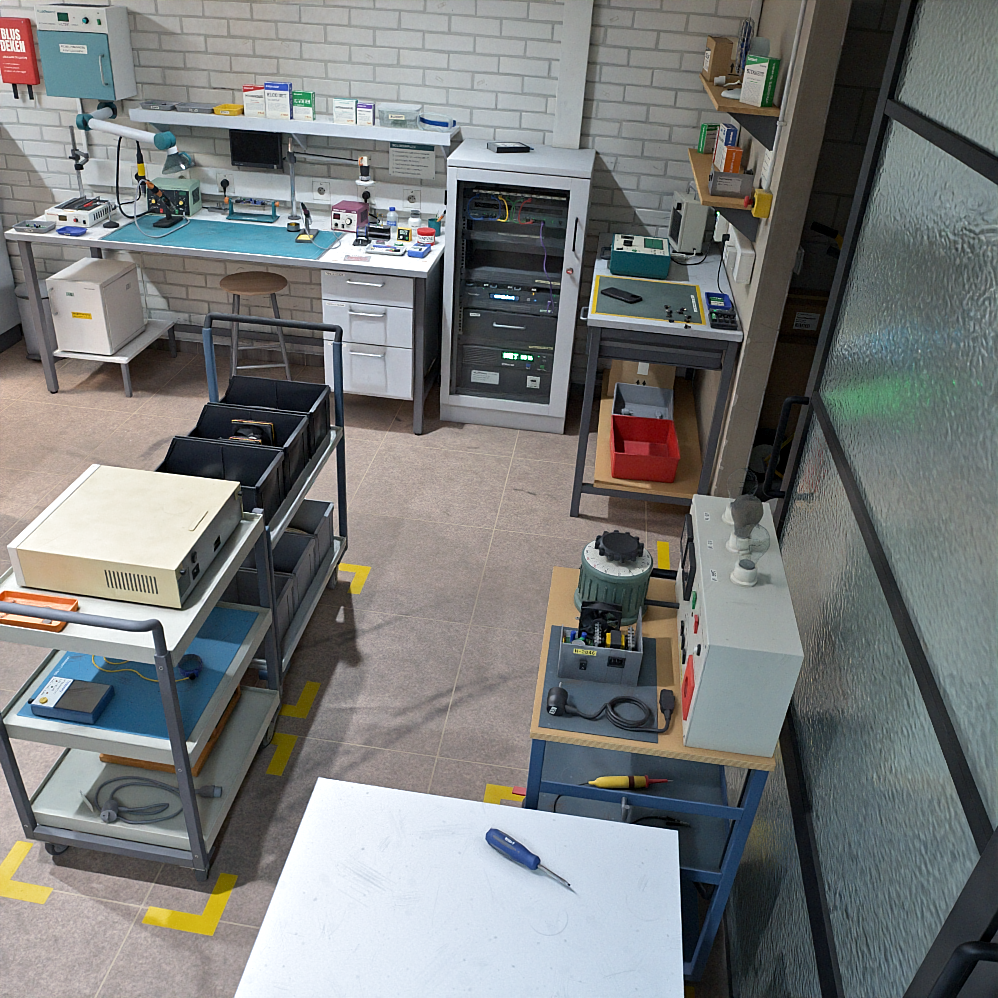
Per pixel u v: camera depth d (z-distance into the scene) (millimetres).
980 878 954
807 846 1584
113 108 4153
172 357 4824
